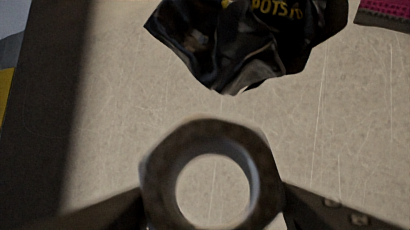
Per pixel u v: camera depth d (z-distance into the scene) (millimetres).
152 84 541
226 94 442
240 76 426
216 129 129
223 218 425
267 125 440
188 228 118
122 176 508
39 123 620
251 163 124
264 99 454
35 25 725
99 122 561
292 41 449
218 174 446
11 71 1525
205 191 446
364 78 409
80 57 633
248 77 444
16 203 578
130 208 113
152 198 122
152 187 123
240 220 118
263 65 423
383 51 411
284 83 450
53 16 709
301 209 116
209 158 459
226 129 128
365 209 364
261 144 126
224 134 128
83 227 92
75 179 543
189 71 509
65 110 603
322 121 413
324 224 97
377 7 420
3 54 1604
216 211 431
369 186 370
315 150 406
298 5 445
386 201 359
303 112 427
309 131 416
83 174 539
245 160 126
